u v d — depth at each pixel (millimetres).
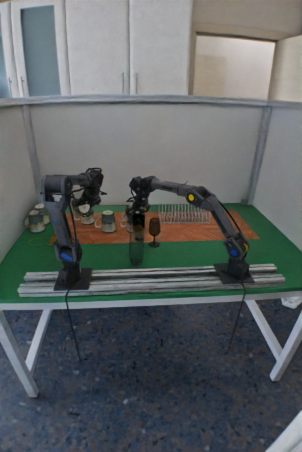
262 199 1734
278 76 2087
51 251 1302
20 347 1721
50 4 1567
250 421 1310
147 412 1369
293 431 518
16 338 1786
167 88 1908
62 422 1300
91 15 1628
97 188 1165
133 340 1808
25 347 1724
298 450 487
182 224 1584
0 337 1116
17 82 1823
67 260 969
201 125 1613
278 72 2078
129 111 1542
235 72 3372
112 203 1837
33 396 1391
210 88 3353
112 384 1515
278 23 1956
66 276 951
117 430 1278
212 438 1240
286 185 1446
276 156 1534
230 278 1056
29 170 1595
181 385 1515
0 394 1411
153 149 1668
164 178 1772
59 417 1324
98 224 1572
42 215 1520
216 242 1399
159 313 2037
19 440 1192
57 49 1726
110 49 1752
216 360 1668
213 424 1306
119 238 1424
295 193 1364
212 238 1436
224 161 1742
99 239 1412
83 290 1008
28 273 1076
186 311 2058
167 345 1774
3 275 1122
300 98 1869
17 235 1407
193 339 1820
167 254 1290
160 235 1459
